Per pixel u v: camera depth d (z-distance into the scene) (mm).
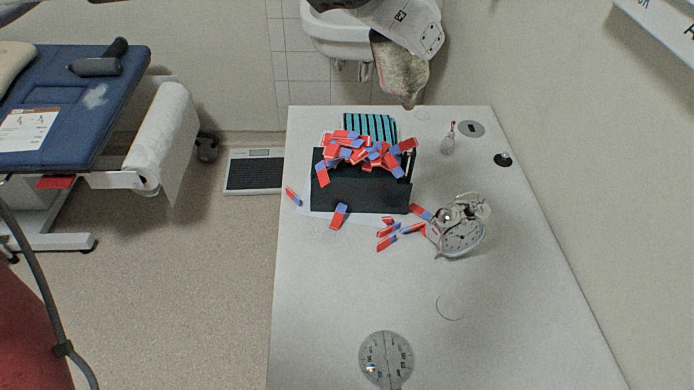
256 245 1702
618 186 678
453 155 1026
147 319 1464
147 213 1794
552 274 798
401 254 815
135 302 1507
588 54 750
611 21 689
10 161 1140
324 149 793
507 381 656
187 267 1617
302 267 785
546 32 889
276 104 1975
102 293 1526
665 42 512
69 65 1390
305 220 864
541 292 769
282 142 2148
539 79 921
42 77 1411
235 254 1668
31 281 1547
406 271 789
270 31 1692
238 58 1782
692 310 544
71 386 359
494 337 705
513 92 1048
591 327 725
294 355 670
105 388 1302
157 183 1363
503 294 763
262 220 1794
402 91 689
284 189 923
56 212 1719
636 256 641
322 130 1073
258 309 1508
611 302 699
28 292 382
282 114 2015
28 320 361
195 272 1603
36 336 360
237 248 1688
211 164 2021
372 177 798
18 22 1609
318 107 1142
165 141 1431
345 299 743
